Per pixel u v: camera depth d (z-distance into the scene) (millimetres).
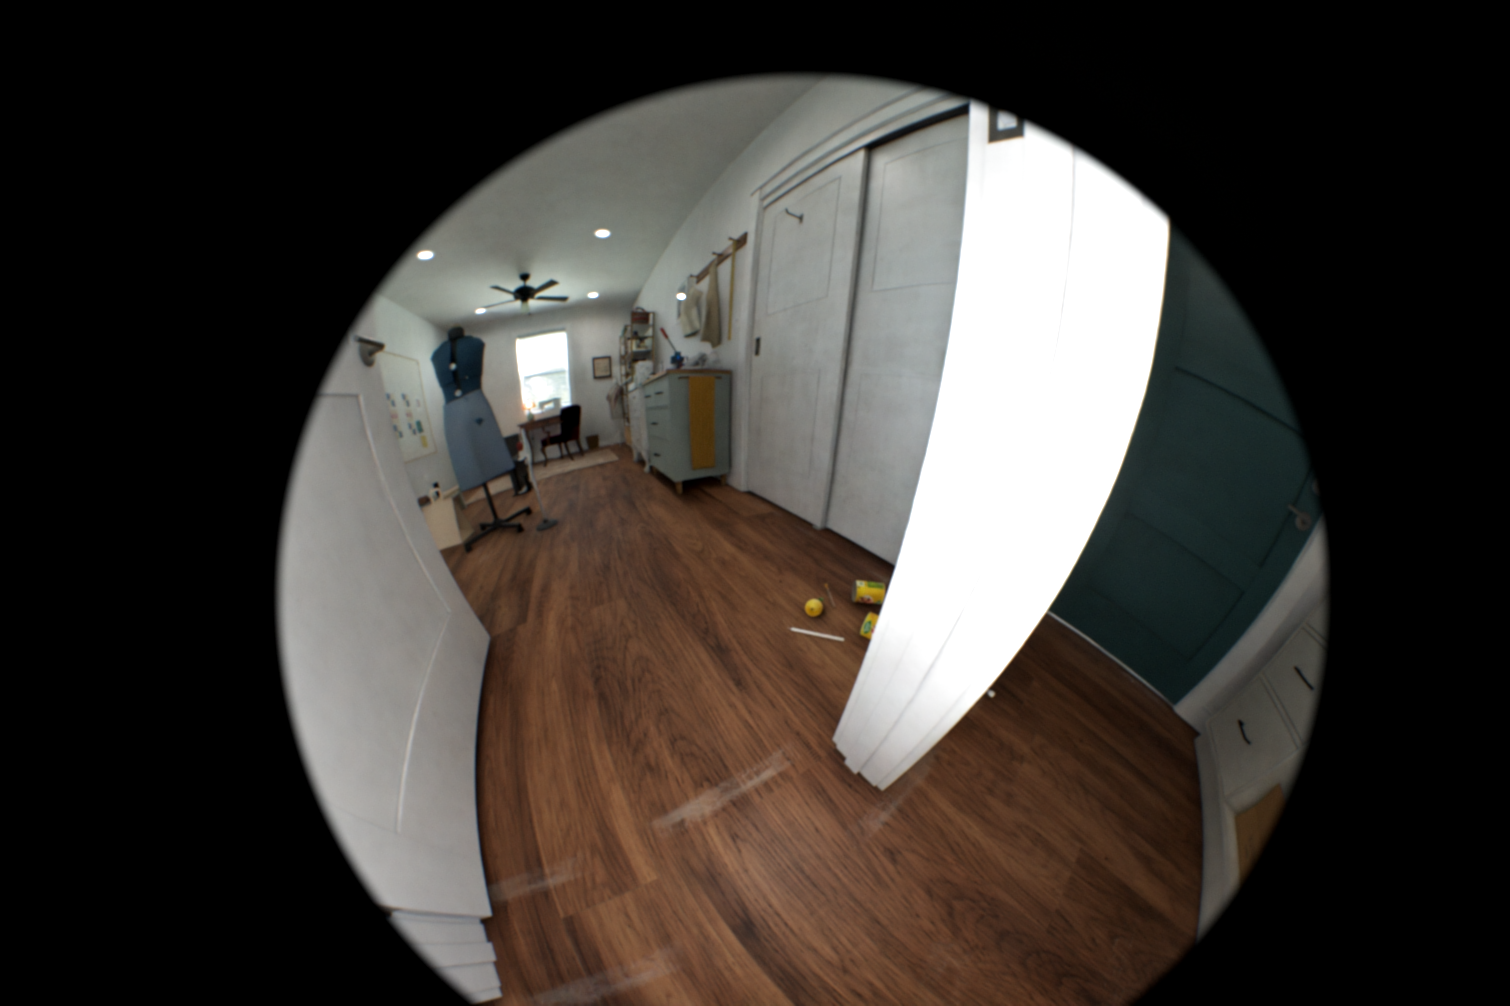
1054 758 518
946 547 247
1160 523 550
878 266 648
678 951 216
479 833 242
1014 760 530
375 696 142
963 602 239
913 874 352
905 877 349
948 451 210
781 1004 164
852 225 564
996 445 168
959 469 209
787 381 1237
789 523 1502
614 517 1460
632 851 340
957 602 244
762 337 1231
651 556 1131
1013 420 150
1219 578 383
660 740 535
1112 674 751
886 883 342
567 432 2885
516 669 585
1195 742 417
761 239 873
